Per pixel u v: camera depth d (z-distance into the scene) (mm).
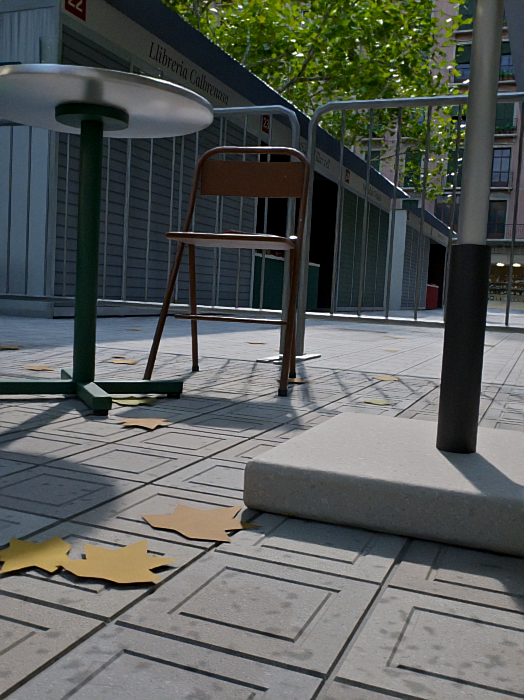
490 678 568
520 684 561
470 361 1059
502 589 747
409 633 642
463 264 1053
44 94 1630
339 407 1916
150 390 1880
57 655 570
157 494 1026
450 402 1071
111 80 1502
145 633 612
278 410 1810
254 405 1864
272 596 699
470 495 855
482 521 847
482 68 1036
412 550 849
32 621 622
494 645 623
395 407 1957
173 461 1219
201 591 707
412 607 692
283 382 2061
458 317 1059
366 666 576
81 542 817
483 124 1041
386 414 1831
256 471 954
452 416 1070
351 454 1025
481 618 675
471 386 1063
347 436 1155
